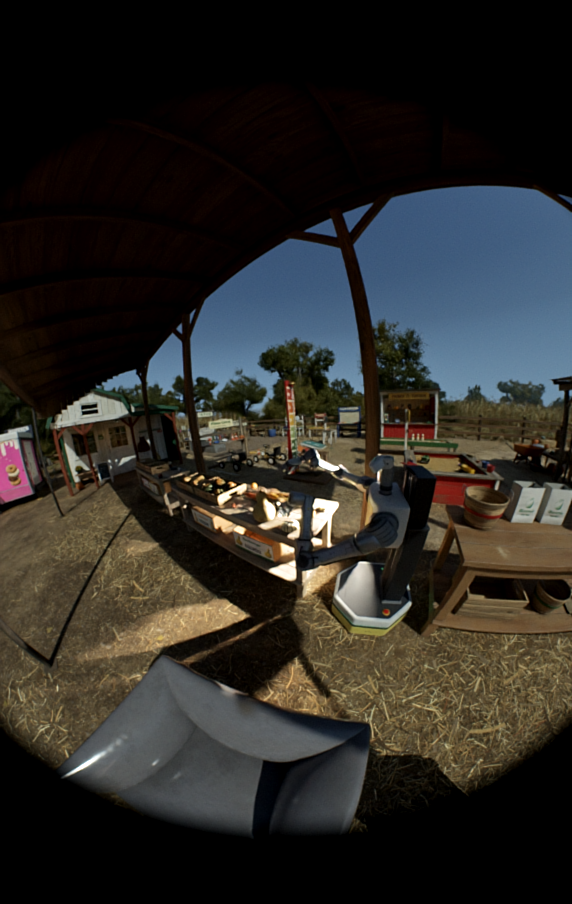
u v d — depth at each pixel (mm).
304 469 4483
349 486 3356
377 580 1047
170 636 819
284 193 638
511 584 517
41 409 2129
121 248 691
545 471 2119
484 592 635
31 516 2036
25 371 1168
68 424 3205
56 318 899
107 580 1200
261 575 1494
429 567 1241
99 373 3027
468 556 528
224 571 1545
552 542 330
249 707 214
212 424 5705
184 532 2200
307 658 722
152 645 714
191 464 6196
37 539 1451
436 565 984
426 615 820
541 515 479
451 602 575
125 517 2517
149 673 260
